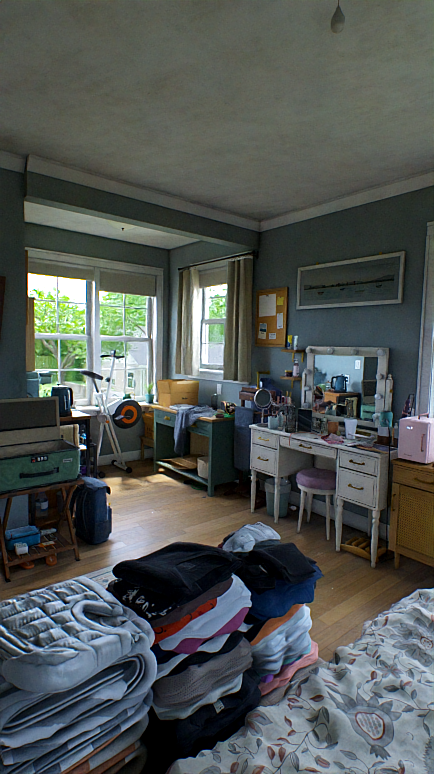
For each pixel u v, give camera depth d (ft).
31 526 9.347
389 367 10.347
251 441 11.879
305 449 10.418
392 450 9.188
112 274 16.140
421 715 2.741
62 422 10.460
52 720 2.505
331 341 11.607
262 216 12.842
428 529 8.447
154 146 8.496
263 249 13.449
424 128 7.563
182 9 5.022
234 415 13.779
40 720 2.503
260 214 12.654
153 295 17.326
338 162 9.018
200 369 16.198
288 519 11.652
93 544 9.876
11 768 2.411
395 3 4.861
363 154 8.622
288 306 12.738
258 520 11.534
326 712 2.700
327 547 10.058
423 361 9.669
